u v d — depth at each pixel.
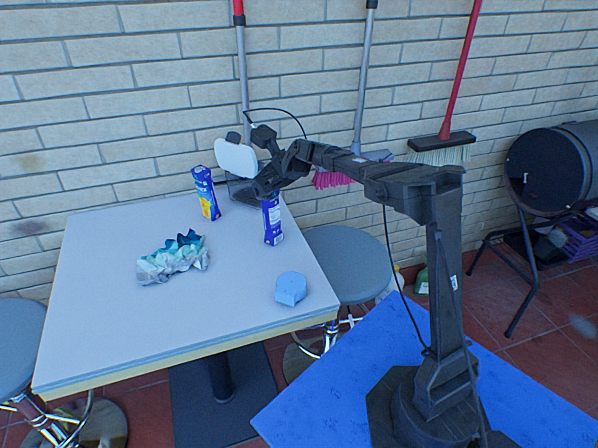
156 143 1.050
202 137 1.084
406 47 1.127
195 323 0.787
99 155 1.018
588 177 1.237
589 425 0.626
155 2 0.856
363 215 1.513
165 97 0.984
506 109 1.419
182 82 0.976
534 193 1.421
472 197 1.671
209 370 1.285
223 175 1.160
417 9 1.067
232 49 0.968
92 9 0.822
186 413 1.377
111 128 0.985
